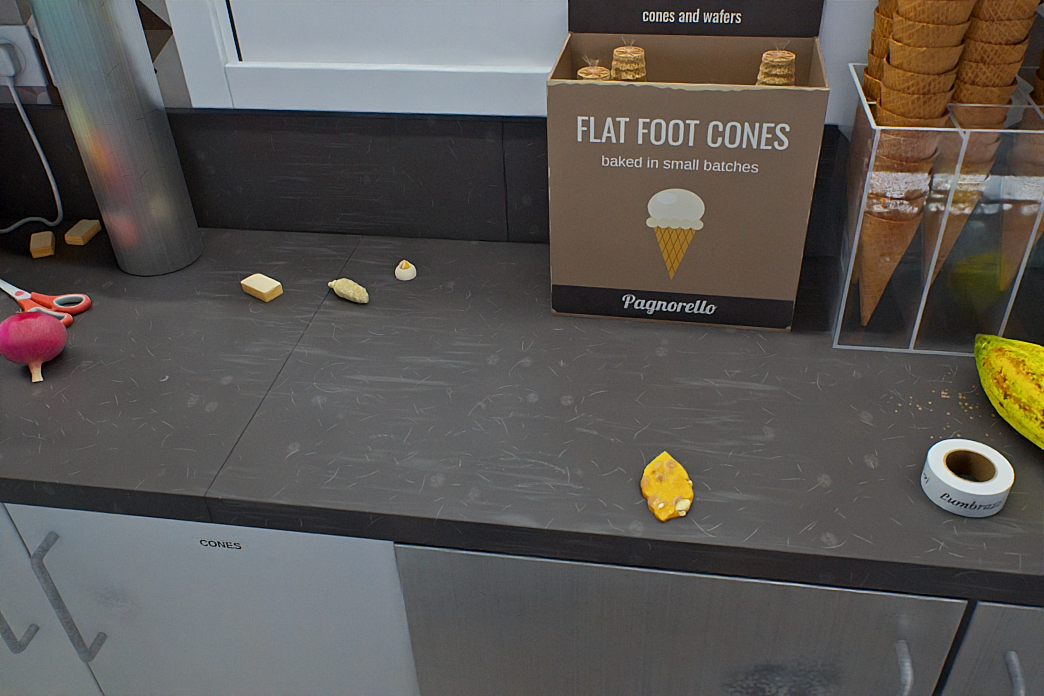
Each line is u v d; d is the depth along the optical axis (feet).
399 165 4.085
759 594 2.822
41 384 3.471
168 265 4.088
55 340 3.488
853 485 2.886
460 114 3.877
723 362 3.429
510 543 2.850
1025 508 2.781
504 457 3.049
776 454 3.013
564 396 3.299
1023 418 2.908
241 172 4.237
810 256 4.032
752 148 3.161
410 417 3.234
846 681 3.002
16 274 4.154
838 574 2.701
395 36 3.771
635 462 3.006
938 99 2.931
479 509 2.859
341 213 4.282
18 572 3.519
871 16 3.386
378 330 3.684
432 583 3.043
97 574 3.444
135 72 3.647
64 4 3.396
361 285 3.969
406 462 3.046
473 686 3.359
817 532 2.733
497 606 3.061
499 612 3.078
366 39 3.798
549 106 3.208
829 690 3.044
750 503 2.839
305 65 3.872
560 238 3.512
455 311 3.777
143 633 3.632
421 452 3.083
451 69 3.769
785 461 2.985
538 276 3.977
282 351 3.589
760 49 3.476
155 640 3.649
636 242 3.461
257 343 3.640
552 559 2.885
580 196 3.391
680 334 3.586
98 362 3.574
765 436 3.087
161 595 3.458
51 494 3.070
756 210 3.294
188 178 4.302
